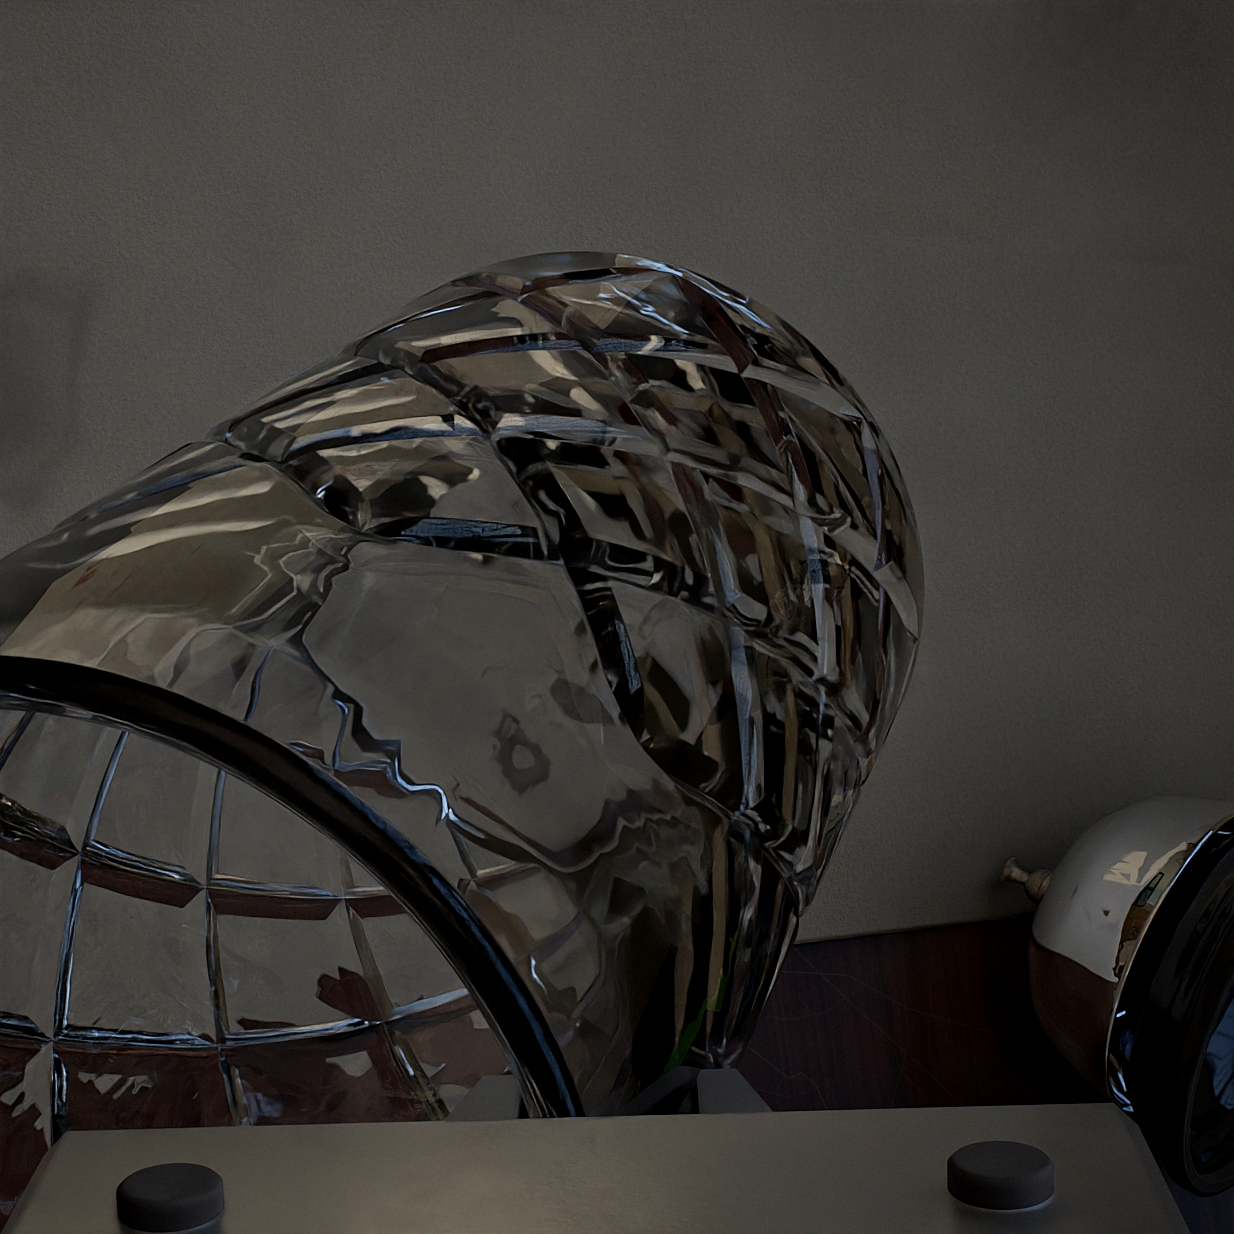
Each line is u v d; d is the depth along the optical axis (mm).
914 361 601
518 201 585
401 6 588
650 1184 154
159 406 555
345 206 575
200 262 564
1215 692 601
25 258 555
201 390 558
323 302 569
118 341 556
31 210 558
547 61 594
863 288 601
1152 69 632
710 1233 147
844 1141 159
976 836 580
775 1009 564
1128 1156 156
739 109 603
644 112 597
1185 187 628
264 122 575
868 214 606
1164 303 620
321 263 571
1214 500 612
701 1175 155
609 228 589
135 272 560
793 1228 147
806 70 610
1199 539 609
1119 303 617
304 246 571
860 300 601
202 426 557
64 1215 152
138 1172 154
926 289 605
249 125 574
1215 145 632
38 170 560
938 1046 571
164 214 565
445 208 581
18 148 560
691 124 600
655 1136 161
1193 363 618
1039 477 602
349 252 573
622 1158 158
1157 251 622
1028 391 606
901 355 600
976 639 590
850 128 609
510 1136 162
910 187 610
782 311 595
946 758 582
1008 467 601
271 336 565
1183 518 609
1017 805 584
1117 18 633
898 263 605
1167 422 613
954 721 584
